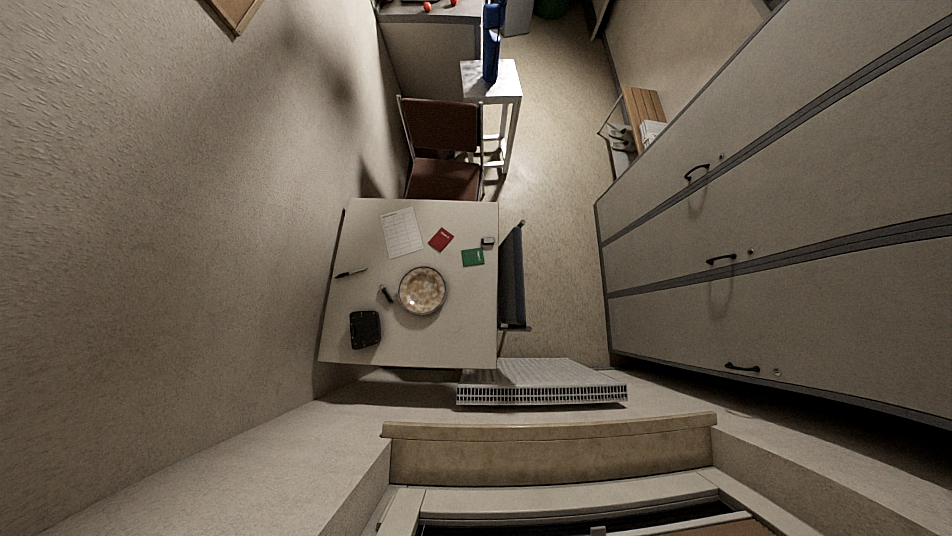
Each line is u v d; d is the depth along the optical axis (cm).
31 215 24.1
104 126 28.4
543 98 213.5
